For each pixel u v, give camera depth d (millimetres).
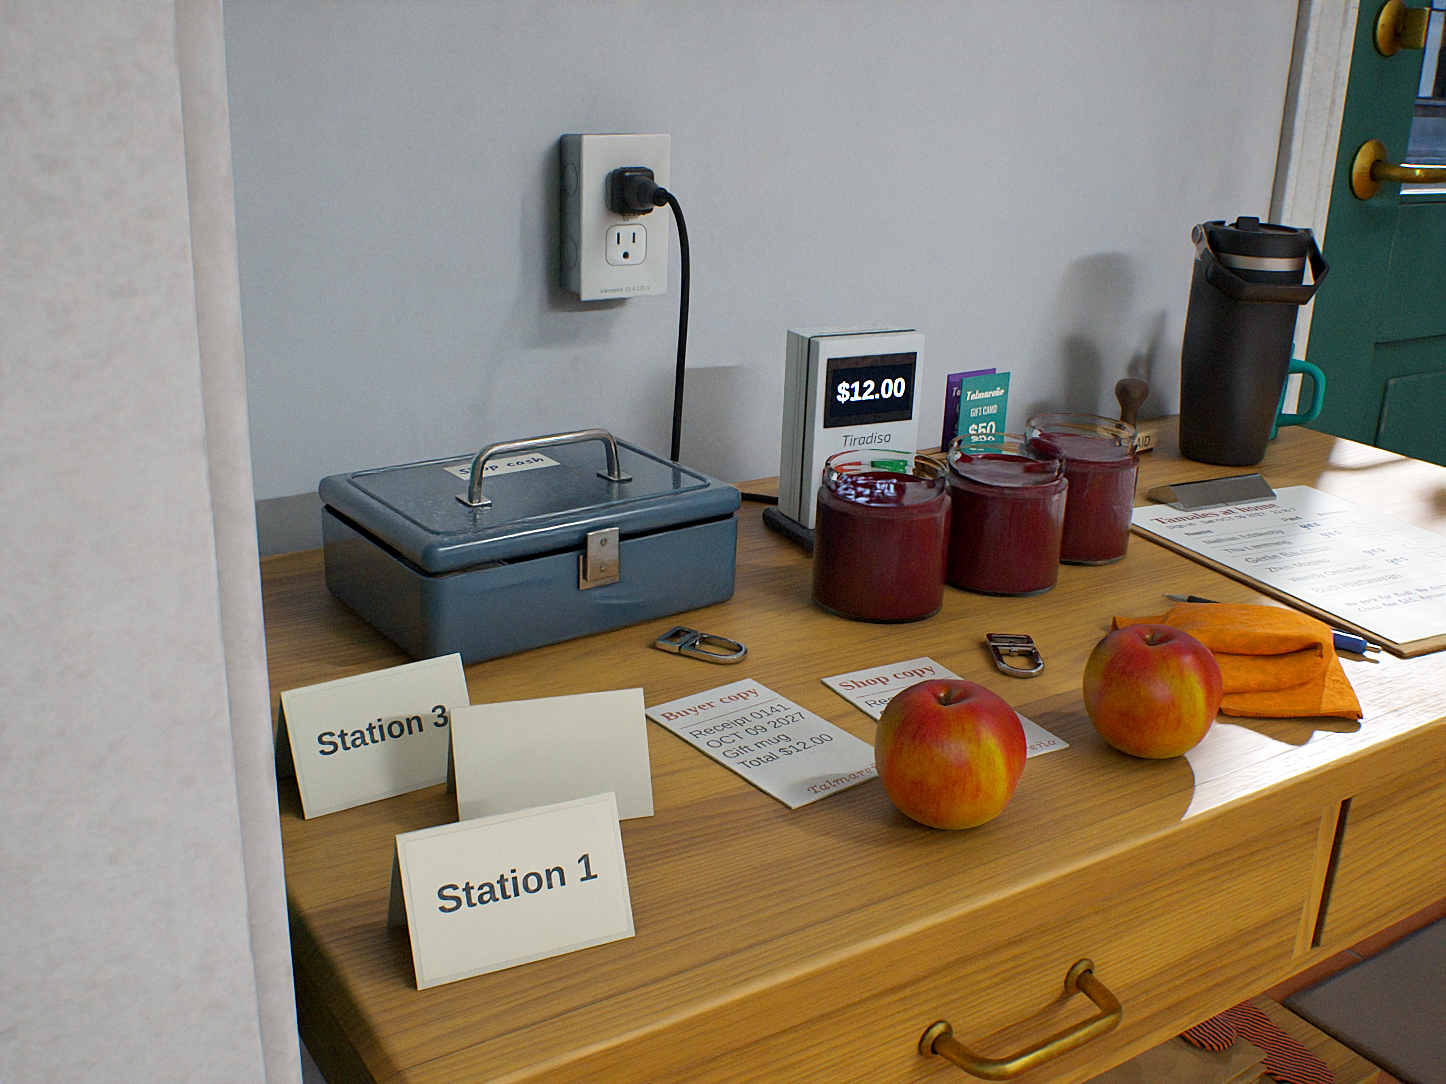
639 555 875
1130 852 668
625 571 872
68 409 327
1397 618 933
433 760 696
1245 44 1390
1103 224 1356
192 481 348
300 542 1017
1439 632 912
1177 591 982
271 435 982
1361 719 800
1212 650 830
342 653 838
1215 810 700
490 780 654
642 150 1026
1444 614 942
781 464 1059
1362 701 822
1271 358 1241
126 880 369
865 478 944
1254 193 1462
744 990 556
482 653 826
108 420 333
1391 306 1661
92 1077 380
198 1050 395
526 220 1037
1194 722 720
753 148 1123
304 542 1018
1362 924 878
